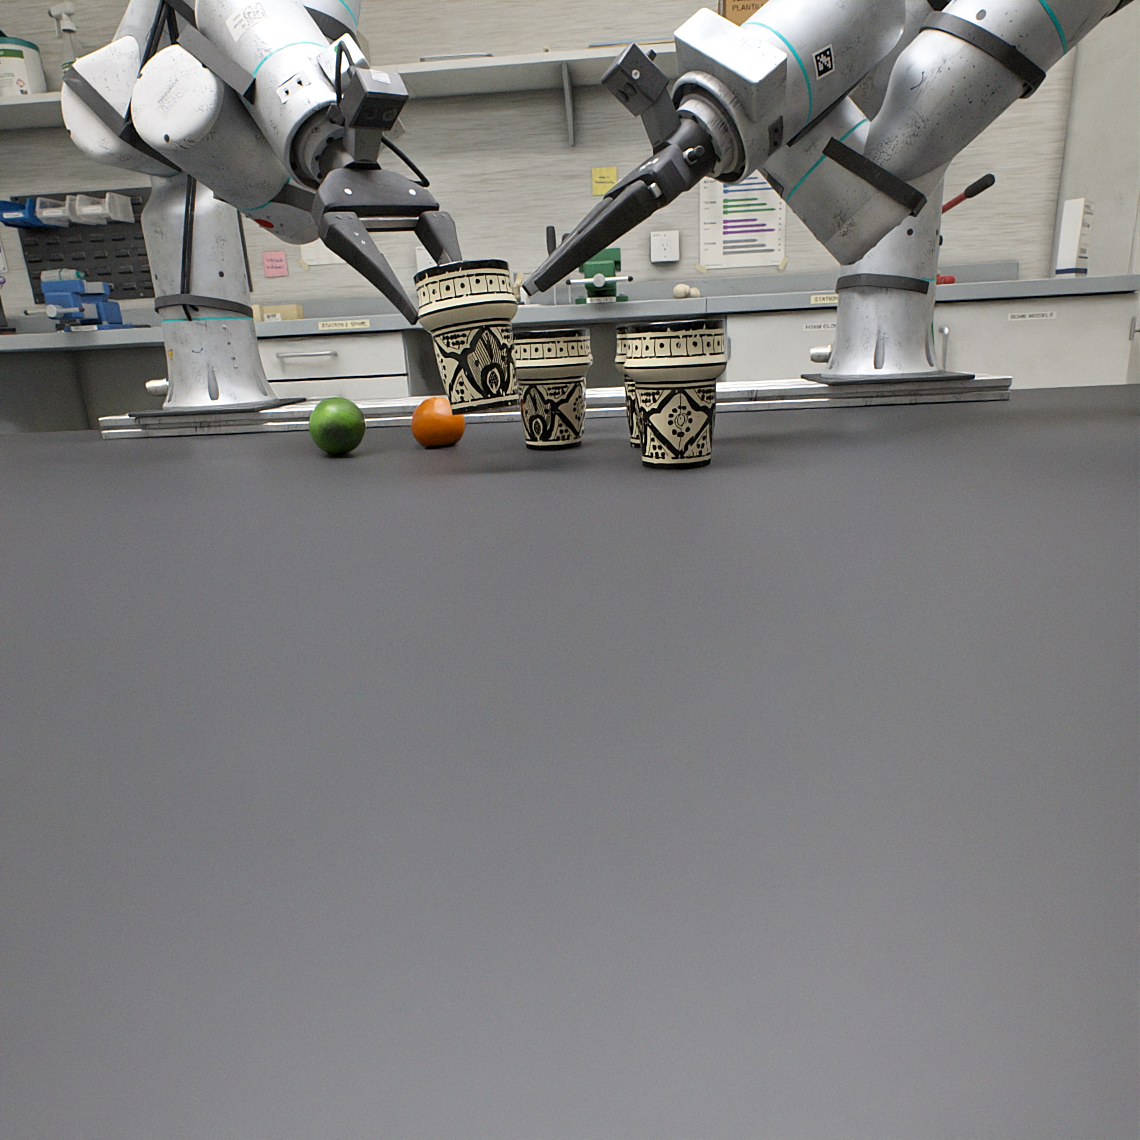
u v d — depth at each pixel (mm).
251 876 166
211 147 730
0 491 698
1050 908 146
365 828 181
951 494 494
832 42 635
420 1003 132
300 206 835
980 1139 106
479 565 390
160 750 222
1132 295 1807
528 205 2431
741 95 617
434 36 2314
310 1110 115
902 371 1023
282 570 399
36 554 459
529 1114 112
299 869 168
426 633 302
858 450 683
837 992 130
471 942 145
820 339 1883
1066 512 435
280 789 199
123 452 947
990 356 1867
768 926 145
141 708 249
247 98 695
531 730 223
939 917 145
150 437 1112
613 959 139
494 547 423
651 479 597
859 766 196
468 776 201
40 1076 122
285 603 346
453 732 224
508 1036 125
